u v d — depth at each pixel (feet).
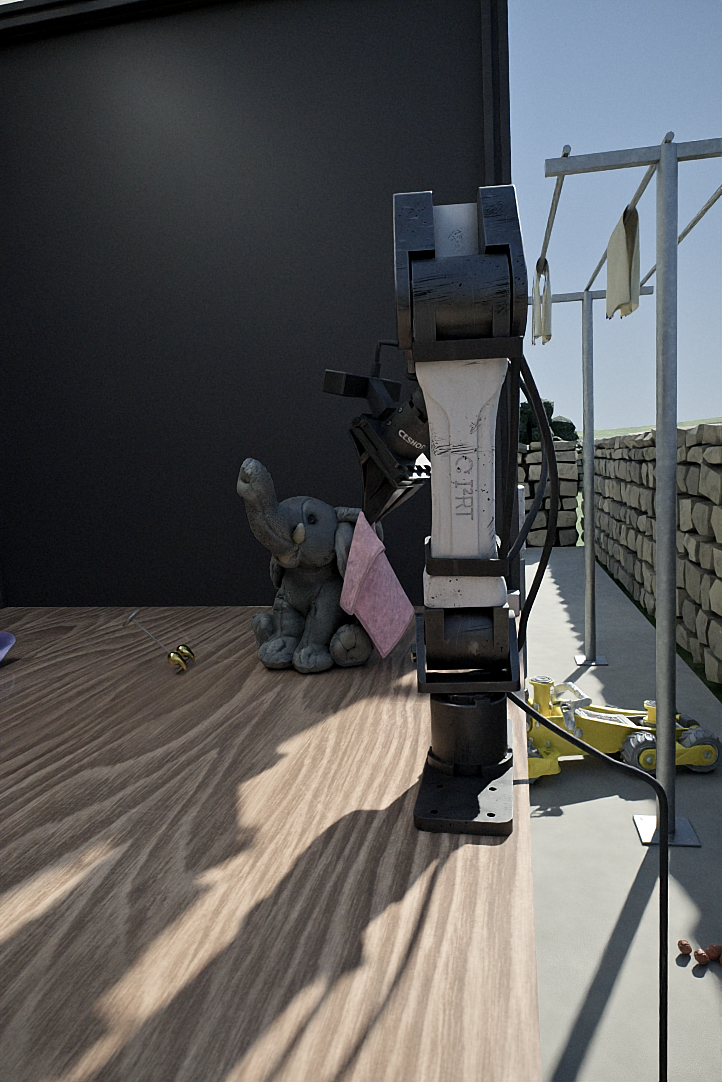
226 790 1.921
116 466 4.447
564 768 7.521
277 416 4.192
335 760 2.079
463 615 1.897
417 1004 1.140
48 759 2.186
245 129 4.025
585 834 6.218
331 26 3.861
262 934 1.327
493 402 1.694
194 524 4.386
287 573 3.087
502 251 1.670
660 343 5.678
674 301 5.608
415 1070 1.018
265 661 2.973
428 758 1.941
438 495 1.776
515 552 1.818
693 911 5.129
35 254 4.384
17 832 1.749
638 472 15.282
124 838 1.696
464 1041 1.064
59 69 4.207
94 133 4.211
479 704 1.834
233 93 4.014
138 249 4.243
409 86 3.816
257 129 4.011
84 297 4.352
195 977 1.224
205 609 4.355
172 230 4.185
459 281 1.604
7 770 2.119
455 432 1.713
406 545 4.128
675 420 5.726
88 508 4.523
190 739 2.292
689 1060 3.893
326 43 3.877
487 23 3.580
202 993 1.186
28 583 4.682
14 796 1.946
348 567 2.844
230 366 4.214
